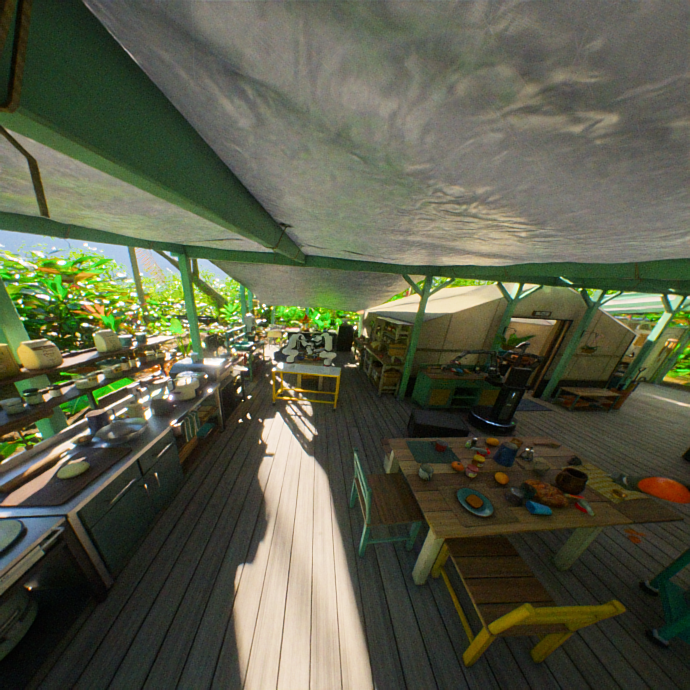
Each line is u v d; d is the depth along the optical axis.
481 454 1.683
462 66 0.156
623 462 2.585
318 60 0.177
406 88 0.188
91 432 1.477
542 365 4.335
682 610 1.166
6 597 0.795
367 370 4.920
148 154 0.249
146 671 0.979
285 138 0.311
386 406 3.628
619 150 0.210
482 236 0.598
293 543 1.523
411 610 1.225
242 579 1.314
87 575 1.088
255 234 0.668
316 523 1.668
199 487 1.928
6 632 0.888
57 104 0.163
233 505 1.771
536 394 4.367
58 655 1.007
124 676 0.963
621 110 0.164
